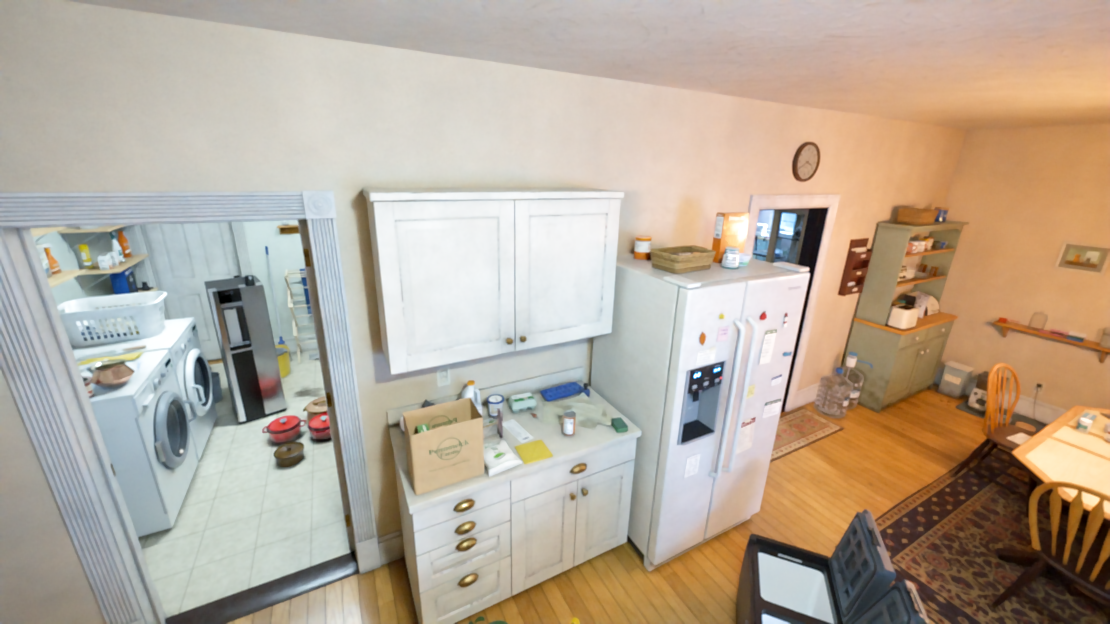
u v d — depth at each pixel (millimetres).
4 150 1391
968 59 1760
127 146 1523
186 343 3310
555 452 2110
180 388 3097
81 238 3705
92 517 1765
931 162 4226
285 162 1754
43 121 1413
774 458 3510
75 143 1461
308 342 5055
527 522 2128
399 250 1764
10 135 1388
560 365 2730
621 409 2516
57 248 3364
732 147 2907
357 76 1788
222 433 3645
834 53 1725
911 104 2914
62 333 1654
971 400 4419
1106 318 3725
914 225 3879
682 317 1974
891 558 2624
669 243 2880
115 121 1492
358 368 2129
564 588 2388
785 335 2381
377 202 1667
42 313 1577
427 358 1947
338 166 1847
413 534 1843
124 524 1911
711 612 2280
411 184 2007
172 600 2266
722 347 2143
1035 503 2179
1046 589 2453
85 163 1486
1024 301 4158
